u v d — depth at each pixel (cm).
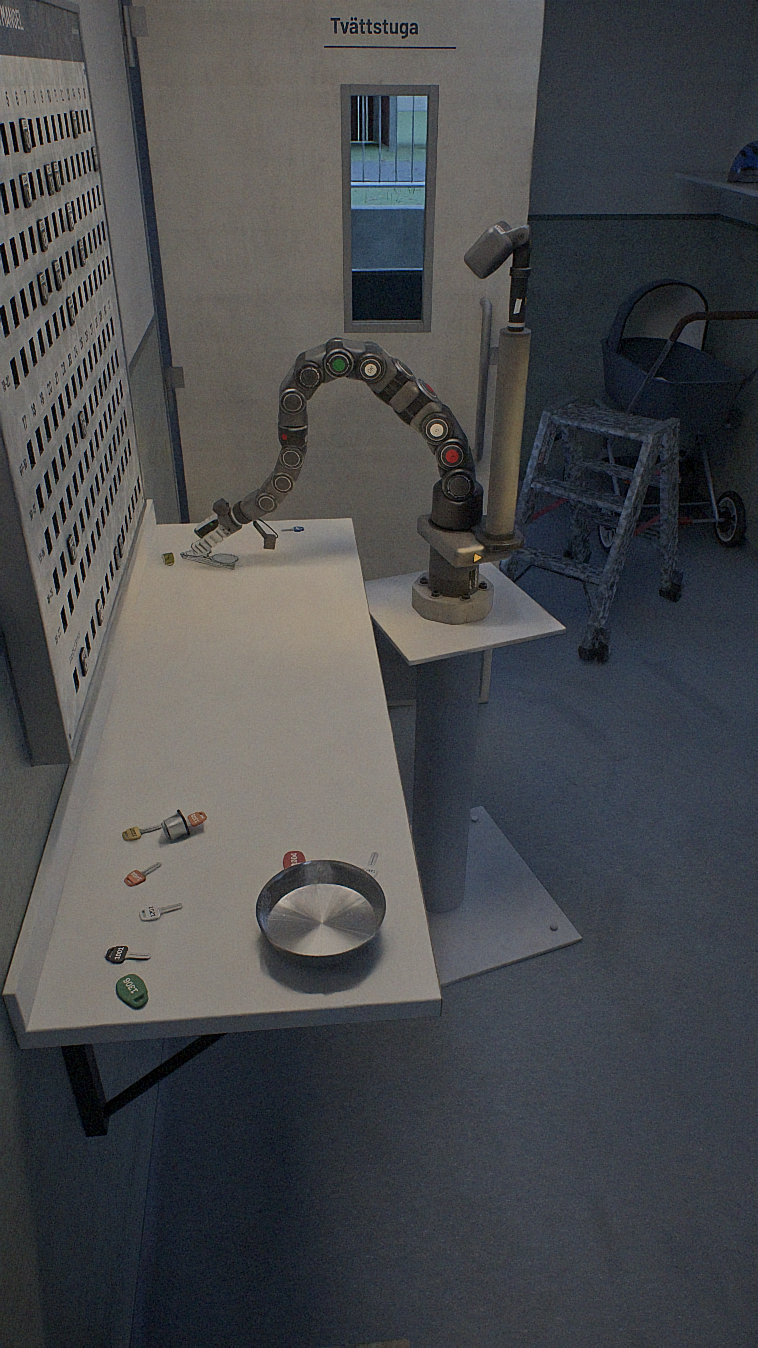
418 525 186.2
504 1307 158.5
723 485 431.6
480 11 210.1
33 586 97.9
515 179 228.6
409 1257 165.2
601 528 415.7
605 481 439.6
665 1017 207.9
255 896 115.0
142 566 188.6
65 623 112.4
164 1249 166.1
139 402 205.1
